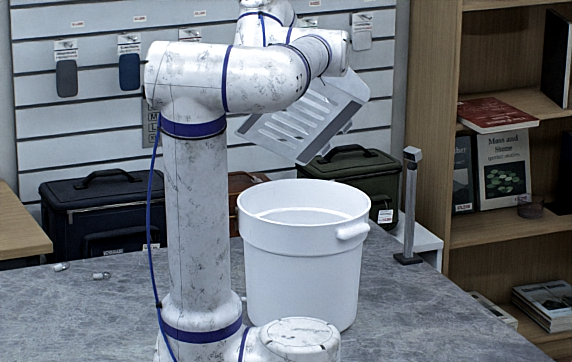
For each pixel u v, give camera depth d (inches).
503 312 205.97
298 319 119.22
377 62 194.39
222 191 111.03
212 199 110.53
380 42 193.63
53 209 172.07
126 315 147.32
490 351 141.13
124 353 139.68
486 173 204.83
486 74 202.22
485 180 204.89
